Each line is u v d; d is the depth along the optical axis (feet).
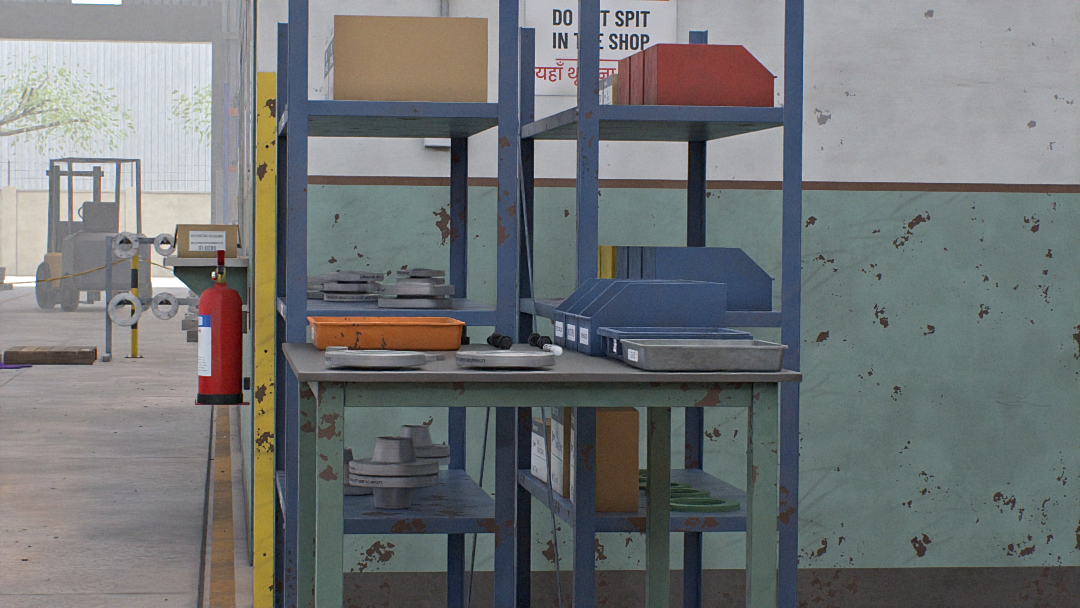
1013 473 22.660
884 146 22.427
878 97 22.408
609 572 22.204
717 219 22.247
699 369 12.226
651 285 13.816
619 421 15.955
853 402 22.451
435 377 11.978
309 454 14.956
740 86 15.921
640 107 15.637
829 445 22.433
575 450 15.678
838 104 22.362
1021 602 22.701
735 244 22.274
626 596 22.229
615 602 22.218
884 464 22.503
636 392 12.223
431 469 15.990
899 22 22.415
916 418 22.530
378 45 15.682
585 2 15.563
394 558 21.953
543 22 21.989
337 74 15.654
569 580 22.159
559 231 22.067
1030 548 22.699
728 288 15.944
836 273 22.400
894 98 22.427
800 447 22.399
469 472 22.019
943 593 22.605
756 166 22.281
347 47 15.657
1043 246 22.642
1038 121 22.605
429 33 15.722
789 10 15.732
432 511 15.917
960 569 22.619
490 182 21.976
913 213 22.477
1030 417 22.667
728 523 15.778
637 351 12.388
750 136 22.266
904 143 22.450
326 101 15.383
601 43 22.061
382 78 15.691
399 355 12.090
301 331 15.388
